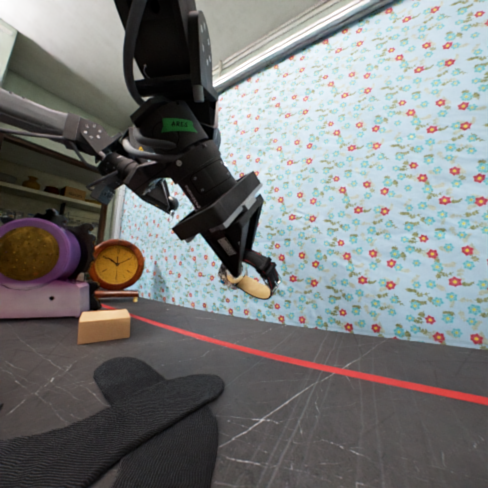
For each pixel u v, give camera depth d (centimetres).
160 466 11.5
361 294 39.6
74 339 32.2
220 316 54.5
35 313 40.9
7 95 31.5
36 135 32.7
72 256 46.9
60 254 44.6
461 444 12.9
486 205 30.7
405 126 38.7
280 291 49.3
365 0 43.2
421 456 12.3
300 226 48.7
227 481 11.1
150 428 14.2
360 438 14.1
